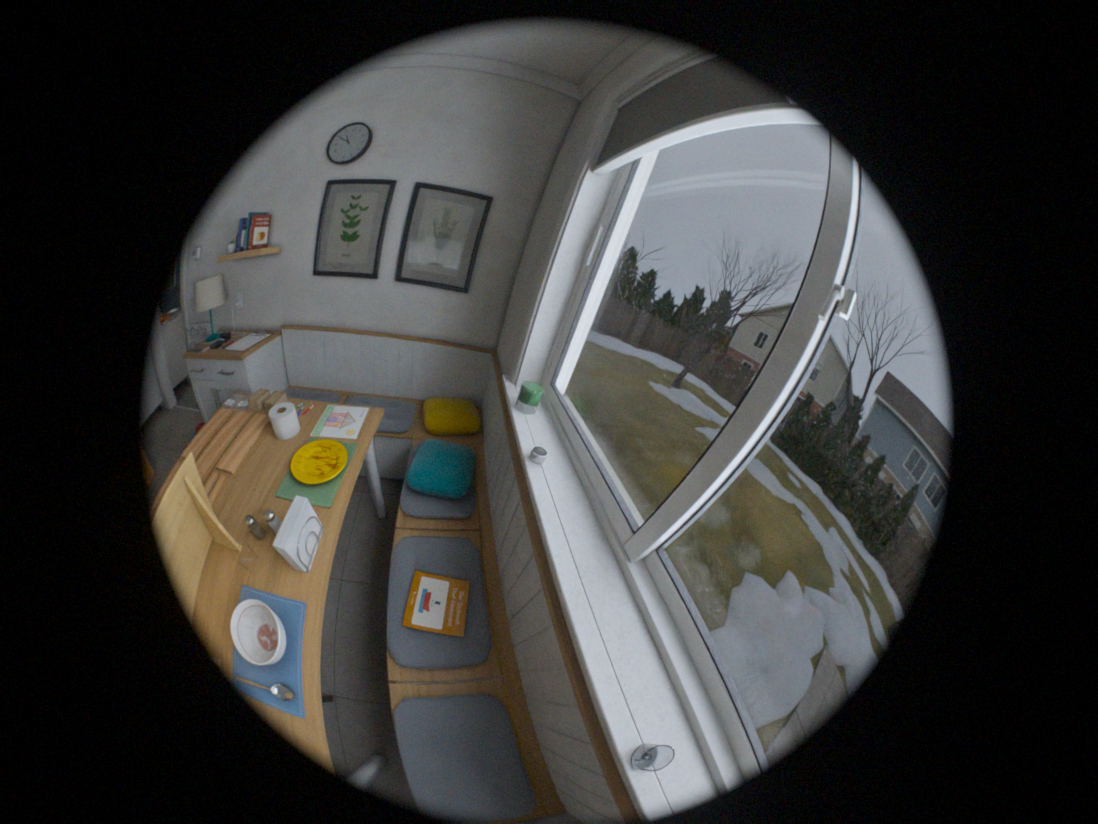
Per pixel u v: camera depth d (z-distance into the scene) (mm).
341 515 542
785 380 219
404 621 553
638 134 329
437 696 424
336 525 507
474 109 612
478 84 487
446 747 276
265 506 417
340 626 685
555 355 905
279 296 869
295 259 797
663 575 393
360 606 813
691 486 343
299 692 142
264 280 755
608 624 341
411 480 942
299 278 877
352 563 962
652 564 424
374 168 682
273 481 485
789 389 227
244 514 355
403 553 749
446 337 1429
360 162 622
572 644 369
